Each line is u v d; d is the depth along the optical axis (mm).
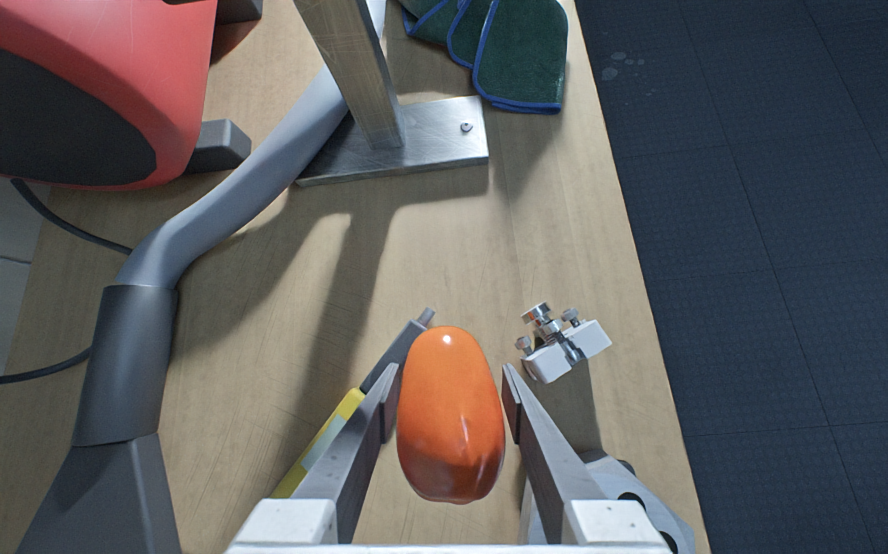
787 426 968
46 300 259
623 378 211
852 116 1197
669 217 1156
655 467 197
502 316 227
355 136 260
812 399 980
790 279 1071
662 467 197
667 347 1049
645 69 1319
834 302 1043
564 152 255
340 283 243
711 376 1018
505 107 263
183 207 270
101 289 257
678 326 1062
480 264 238
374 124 227
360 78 189
